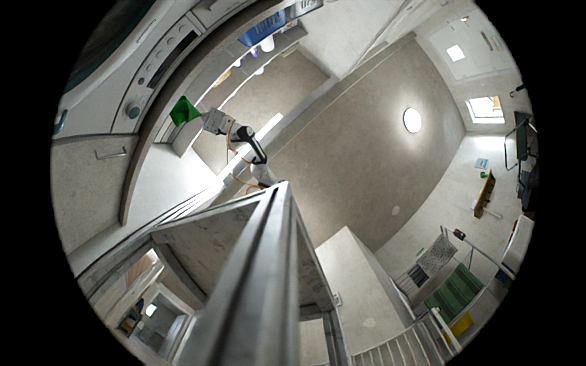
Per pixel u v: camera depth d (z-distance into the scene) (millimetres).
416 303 869
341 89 1576
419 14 554
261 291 57
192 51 301
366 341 505
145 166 825
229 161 1817
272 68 1633
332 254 1686
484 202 834
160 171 962
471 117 1421
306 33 1122
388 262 1713
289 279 87
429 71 1576
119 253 126
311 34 1111
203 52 305
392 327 487
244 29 315
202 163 1646
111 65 73
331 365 115
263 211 166
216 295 56
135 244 183
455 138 1764
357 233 1997
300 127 1649
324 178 1860
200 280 305
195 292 285
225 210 229
